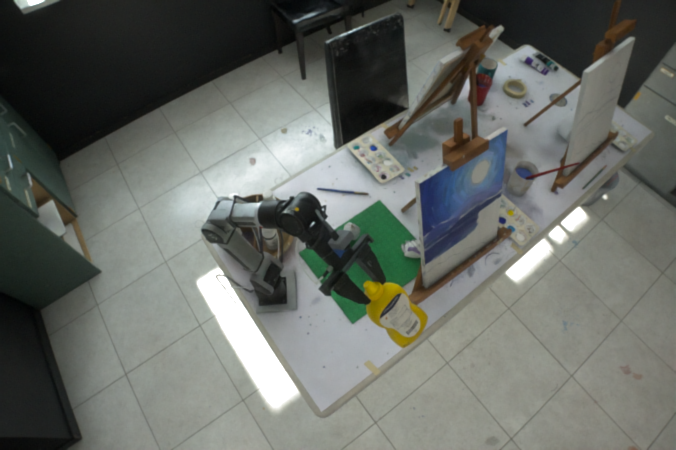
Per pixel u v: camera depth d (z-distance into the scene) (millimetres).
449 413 1726
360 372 1126
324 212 765
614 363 1803
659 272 2035
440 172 914
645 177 2251
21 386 1520
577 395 1738
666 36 2090
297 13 2474
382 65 1736
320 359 1147
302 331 1190
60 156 2505
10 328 1675
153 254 2160
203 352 1886
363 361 1142
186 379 1820
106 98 2453
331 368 1134
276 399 1774
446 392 1773
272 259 1118
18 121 2053
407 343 858
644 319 1907
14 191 1508
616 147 1534
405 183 1455
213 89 2829
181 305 2008
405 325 839
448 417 1717
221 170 2444
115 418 1726
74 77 2226
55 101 2250
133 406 1755
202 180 2409
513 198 1414
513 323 1925
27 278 1795
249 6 2632
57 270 1887
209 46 2669
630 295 1975
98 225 2264
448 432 1685
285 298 1229
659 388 1735
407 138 1564
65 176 2463
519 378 1790
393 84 1847
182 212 2296
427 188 918
